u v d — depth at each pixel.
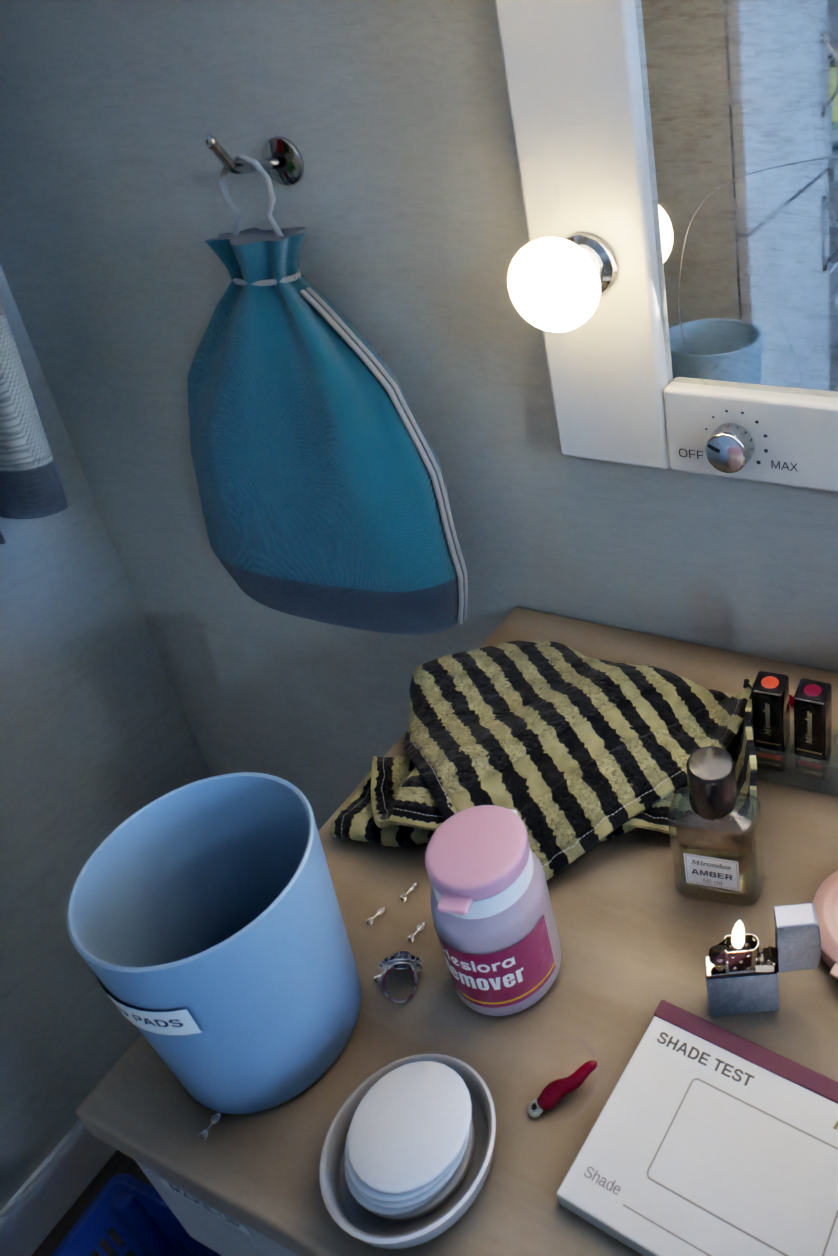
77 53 0.741
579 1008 0.501
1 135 0.819
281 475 0.726
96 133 0.773
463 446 0.776
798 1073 0.452
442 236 0.688
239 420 0.722
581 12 0.535
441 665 0.712
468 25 0.604
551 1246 0.402
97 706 1.056
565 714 0.640
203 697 1.135
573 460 0.738
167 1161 0.440
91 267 0.852
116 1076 0.478
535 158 0.589
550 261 0.547
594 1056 0.477
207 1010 0.409
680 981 0.511
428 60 0.626
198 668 1.107
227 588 1.005
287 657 1.022
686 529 0.727
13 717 0.964
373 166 0.682
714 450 0.611
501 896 0.464
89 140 0.780
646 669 0.686
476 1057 0.480
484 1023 0.496
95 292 0.866
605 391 0.651
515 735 0.628
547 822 0.581
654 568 0.758
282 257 0.682
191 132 0.733
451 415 0.765
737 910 0.548
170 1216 0.924
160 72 0.717
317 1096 0.466
